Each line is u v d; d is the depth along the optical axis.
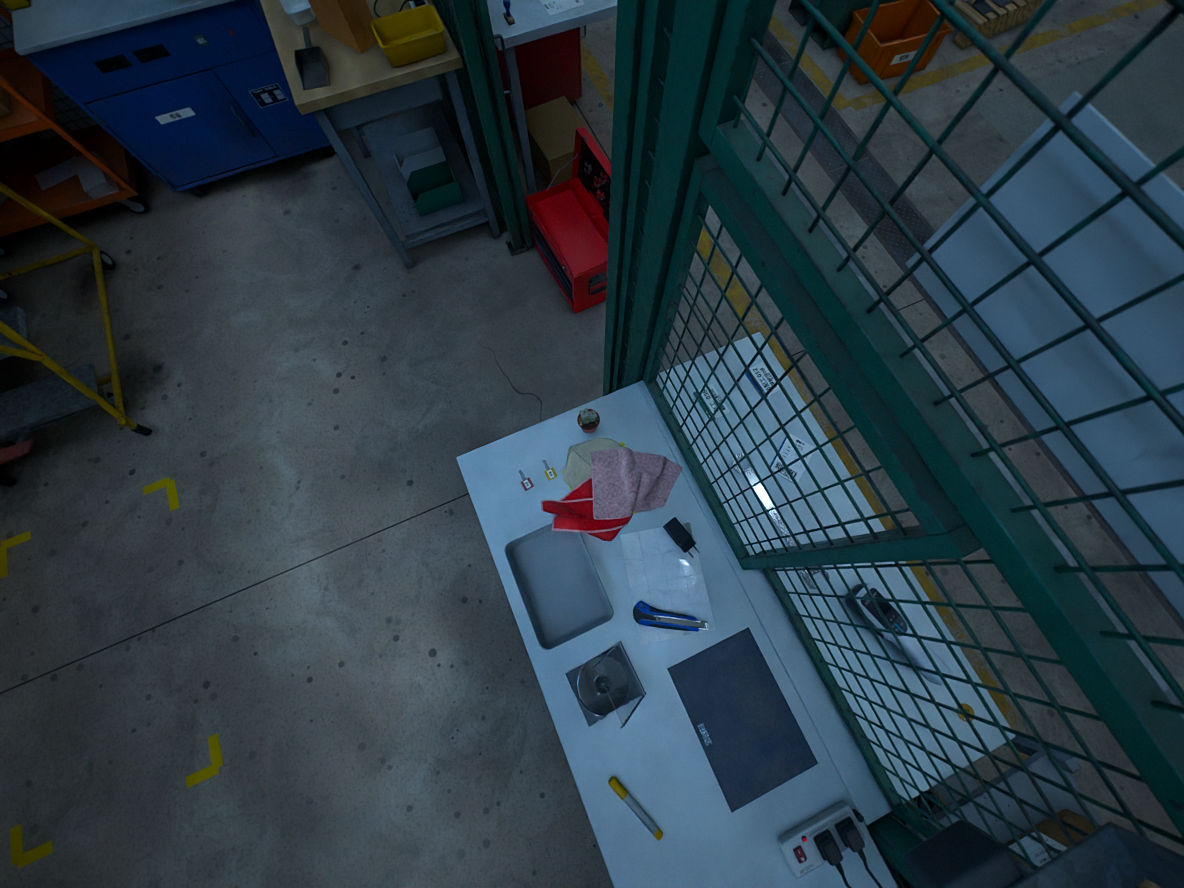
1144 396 0.245
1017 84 0.240
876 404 0.437
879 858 0.832
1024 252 0.268
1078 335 0.286
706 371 1.131
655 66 0.536
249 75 2.076
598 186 2.027
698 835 0.841
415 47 1.519
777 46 2.877
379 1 1.657
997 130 2.668
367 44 1.571
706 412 1.094
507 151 1.850
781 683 0.919
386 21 1.537
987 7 2.784
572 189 2.196
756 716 0.898
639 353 1.013
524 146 2.040
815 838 0.810
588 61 2.827
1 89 1.976
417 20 1.568
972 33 0.249
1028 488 0.324
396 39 1.587
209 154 2.283
